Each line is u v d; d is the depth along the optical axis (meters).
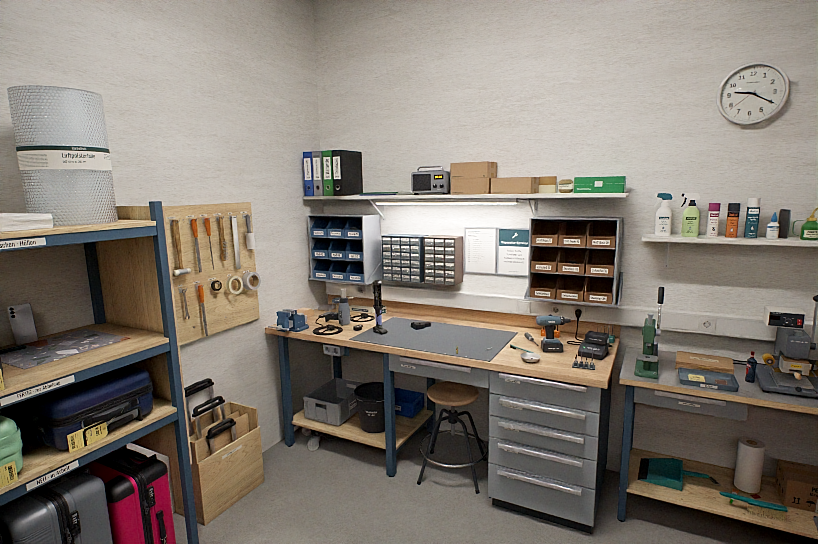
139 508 2.060
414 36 3.259
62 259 2.193
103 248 2.249
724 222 2.620
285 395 3.418
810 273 2.484
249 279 3.074
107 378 1.946
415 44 3.265
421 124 3.342
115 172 2.378
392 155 3.487
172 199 2.664
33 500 1.749
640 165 2.761
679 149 2.660
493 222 3.221
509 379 2.586
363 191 3.652
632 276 2.879
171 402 2.181
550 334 2.725
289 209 3.505
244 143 3.091
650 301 2.856
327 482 3.063
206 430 2.851
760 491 2.565
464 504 2.826
